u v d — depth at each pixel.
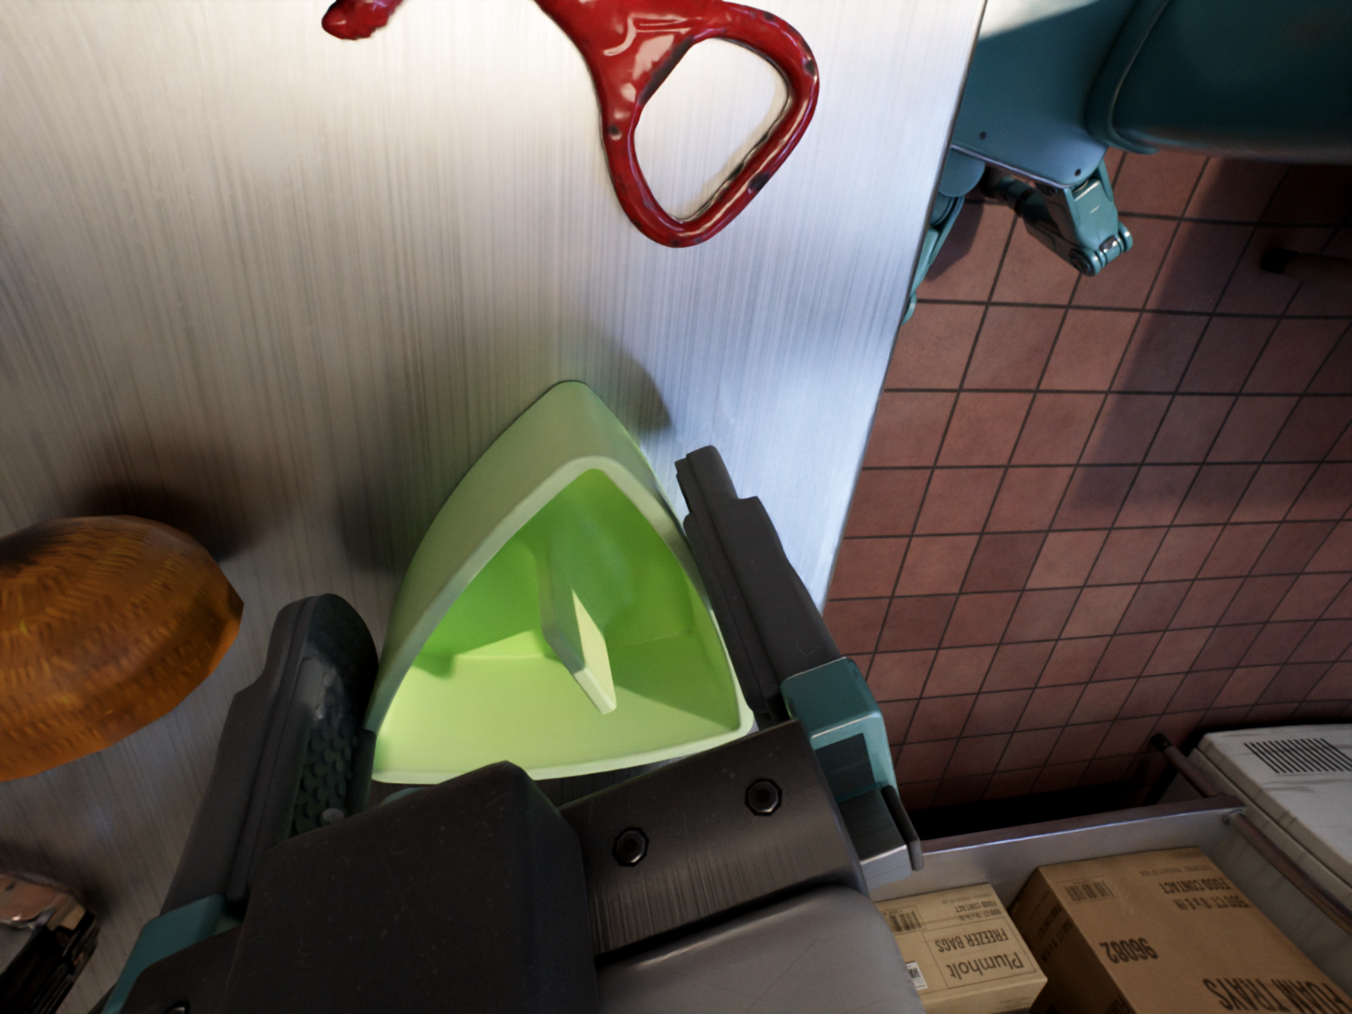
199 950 0.098
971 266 1.184
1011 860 1.734
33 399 0.155
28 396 0.154
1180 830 1.838
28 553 0.139
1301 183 1.234
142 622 0.140
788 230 0.170
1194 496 1.575
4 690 0.129
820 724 0.105
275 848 0.080
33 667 0.130
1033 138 0.822
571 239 0.161
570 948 0.075
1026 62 0.778
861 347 0.190
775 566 0.131
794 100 0.152
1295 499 1.649
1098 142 0.840
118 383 0.157
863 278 0.181
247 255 0.149
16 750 0.133
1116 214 0.924
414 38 0.137
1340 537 1.750
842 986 0.073
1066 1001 1.688
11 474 0.162
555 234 0.160
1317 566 1.793
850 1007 0.072
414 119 0.143
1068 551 1.579
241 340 0.158
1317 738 2.058
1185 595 1.746
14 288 0.144
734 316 0.178
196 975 0.095
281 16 0.131
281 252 0.150
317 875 0.076
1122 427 1.430
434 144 0.146
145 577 0.145
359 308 0.159
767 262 0.173
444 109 0.144
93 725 0.136
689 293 0.173
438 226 0.154
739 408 0.192
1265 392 1.462
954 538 1.489
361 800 0.150
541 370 0.175
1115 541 1.594
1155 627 1.785
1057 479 1.464
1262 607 1.837
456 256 0.158
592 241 0.162
